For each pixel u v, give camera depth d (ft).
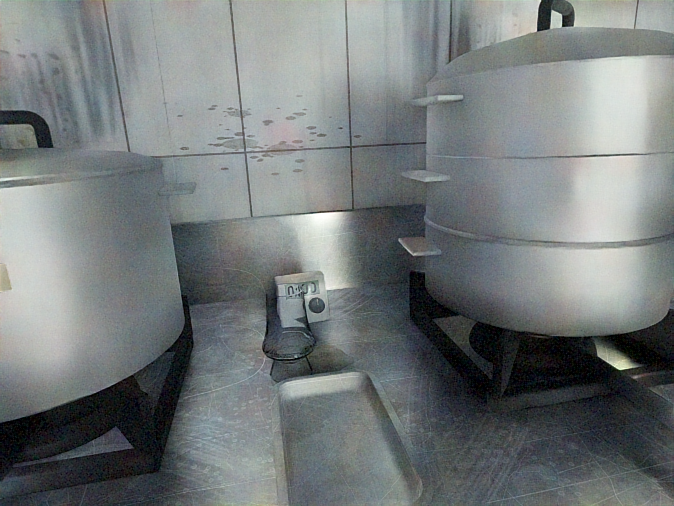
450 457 1.375
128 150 2.494
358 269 2.877
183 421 1.610
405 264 2.933
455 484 1.270
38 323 1.174
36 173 1.116
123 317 1.348
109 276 1.293
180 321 1.670
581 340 1.878
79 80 2.358
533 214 1.443
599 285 1.452
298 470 1.345
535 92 1.350
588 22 2.815
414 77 2.694
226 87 2.506
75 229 1.199
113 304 1.314
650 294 1.503
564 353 1.768
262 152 2.638
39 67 2.308
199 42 2.421
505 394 1.562
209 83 2.484
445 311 2.363
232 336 2.277
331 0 2.493
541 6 1.571
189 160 2.570
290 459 1.373
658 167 1.366
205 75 2.469
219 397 1.748
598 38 1.317
